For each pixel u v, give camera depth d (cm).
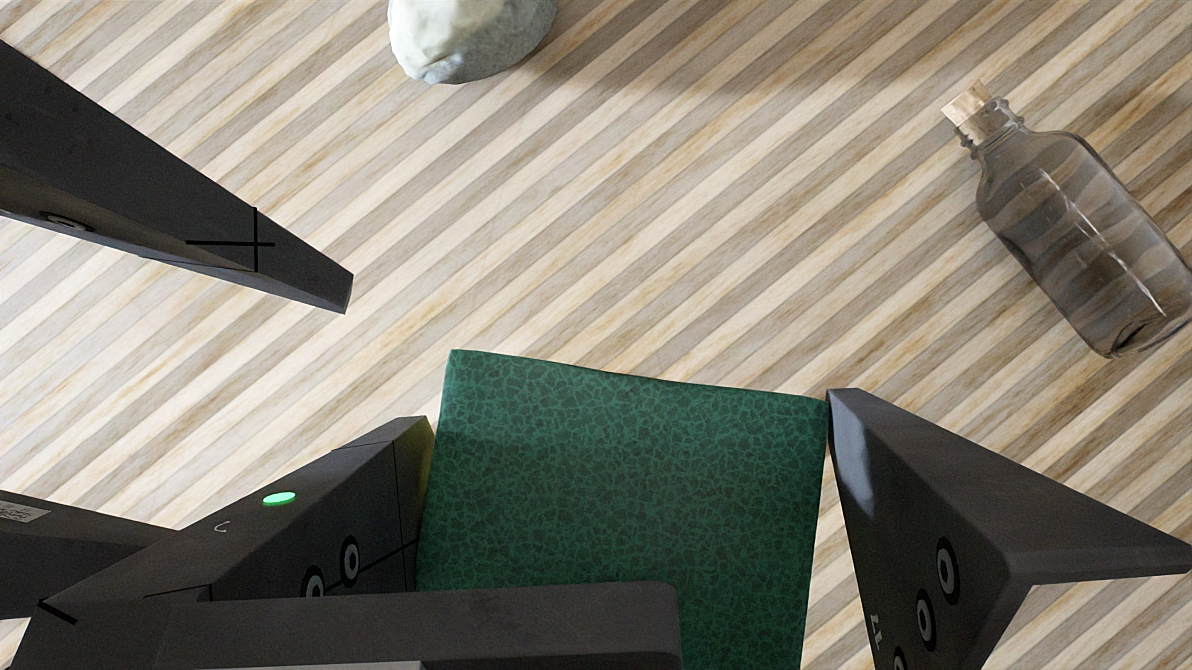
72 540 12.2
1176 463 30.6
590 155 31.5
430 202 31.6
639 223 31.4
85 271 31.7
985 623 9.7
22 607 11.8
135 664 9.0
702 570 17.5
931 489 11.3
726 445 17.8
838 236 31.2
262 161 31.8
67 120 11.6
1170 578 30.4
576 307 31.3
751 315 31.1
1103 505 10.2
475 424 17.7
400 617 8.6
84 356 31.5
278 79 31.9
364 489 14.8
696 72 31.6
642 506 17.6
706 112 31.5
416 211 31.6
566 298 31.3
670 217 31.4
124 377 31.5
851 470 16.4
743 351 31.1
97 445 31.4
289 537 11.8
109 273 31.7
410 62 28.2
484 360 17.8
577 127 31.6
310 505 12.6
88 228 14.1
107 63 32.1
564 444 17.7
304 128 31.8
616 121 31.6
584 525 17.5
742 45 31.6
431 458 19.1
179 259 15.1
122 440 31.4
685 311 31.2
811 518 17.7
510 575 17.4
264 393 31.3
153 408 31.4
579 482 17.6
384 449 16.0
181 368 31.5
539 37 29.1
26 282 31.7
